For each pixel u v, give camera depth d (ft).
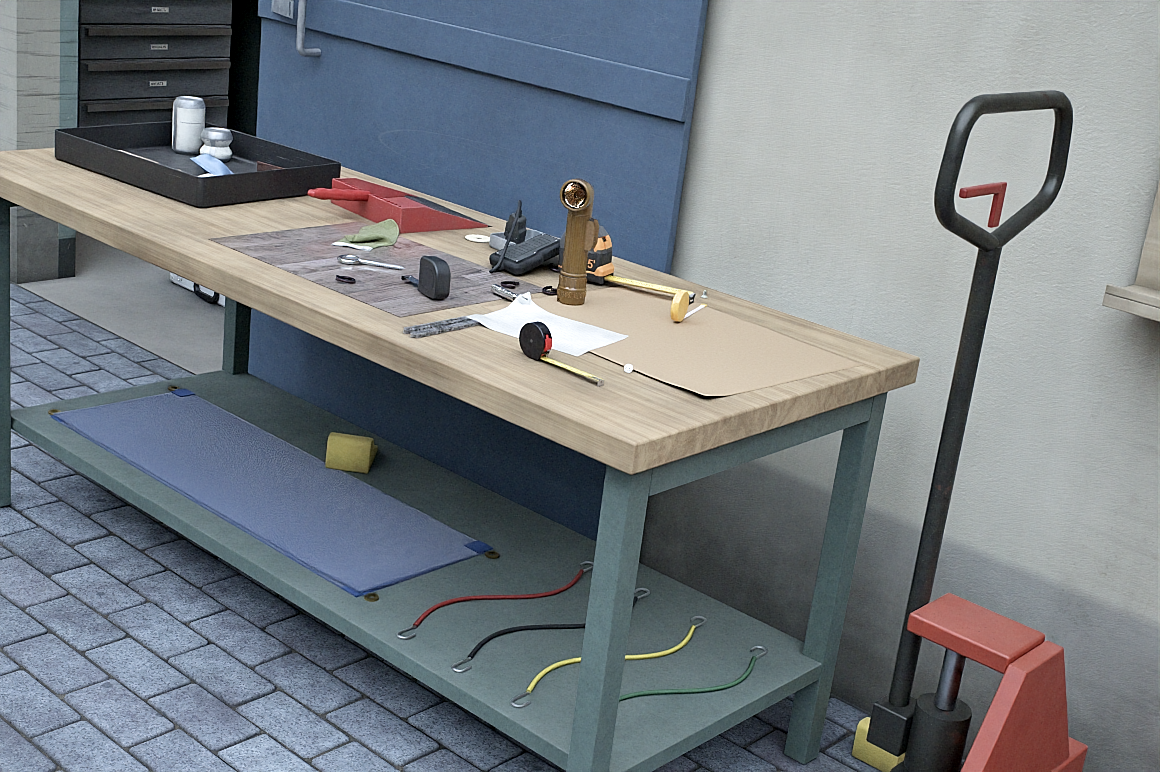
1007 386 8.472
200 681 8.896
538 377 7.074
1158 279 7.750
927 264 8.676
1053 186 7.324
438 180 11.013
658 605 9.036
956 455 7.342
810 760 8.842
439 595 8.830
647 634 8.678
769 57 9.148
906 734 7.728
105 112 17.657
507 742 8.671
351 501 9.891
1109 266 7.973
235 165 10.551
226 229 8.942
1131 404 8.017
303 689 8.951
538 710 7.771
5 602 9.490
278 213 9.455
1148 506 8.048
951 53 8.364
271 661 9.212
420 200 10.164
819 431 7.752
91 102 17.486
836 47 8.834
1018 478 8.521
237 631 9.499
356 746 8.459
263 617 9.701
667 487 6.869
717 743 8.926
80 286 15.801
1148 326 7.888
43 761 7.978
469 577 9.092
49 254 15.798
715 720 7.881
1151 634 8.154
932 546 7.487
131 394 11.263
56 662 8.909
